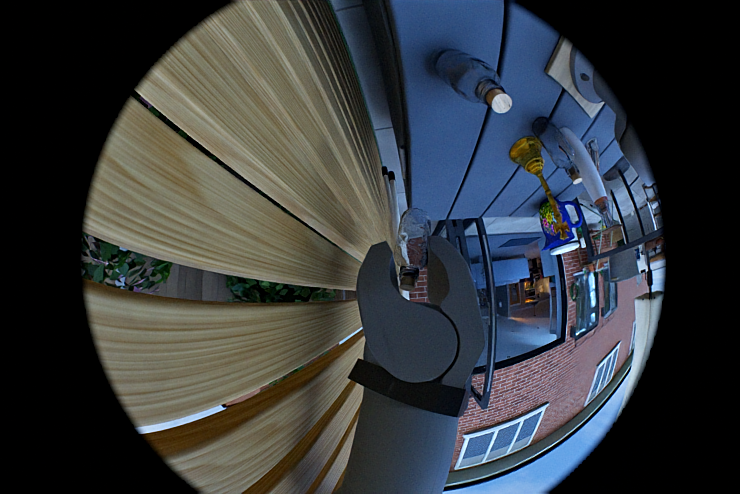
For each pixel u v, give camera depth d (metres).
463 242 1.383
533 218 1.468
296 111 0.091
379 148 0.774
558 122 0.073
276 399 0.060
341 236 0.188
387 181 0.601
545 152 0.138
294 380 0.088
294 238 0.102
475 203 0.343
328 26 0.093
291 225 0.099
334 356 0.146
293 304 0.095
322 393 0.101
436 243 0.132
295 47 0.057
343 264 0.188
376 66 0.325
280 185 0.088
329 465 0.067
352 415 0.142
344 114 0.219
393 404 0.062
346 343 0.194
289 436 0.051
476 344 0.065
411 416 0.054
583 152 0.059
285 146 0.086
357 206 0.268
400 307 0.092
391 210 0.570
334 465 0.071
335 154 0.194
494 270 3.730
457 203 0.350
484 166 0.218
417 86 0.106
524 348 2.426
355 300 0.218
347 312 0.183
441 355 0.067
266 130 0.066
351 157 0.266
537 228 1.770
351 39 0.204
